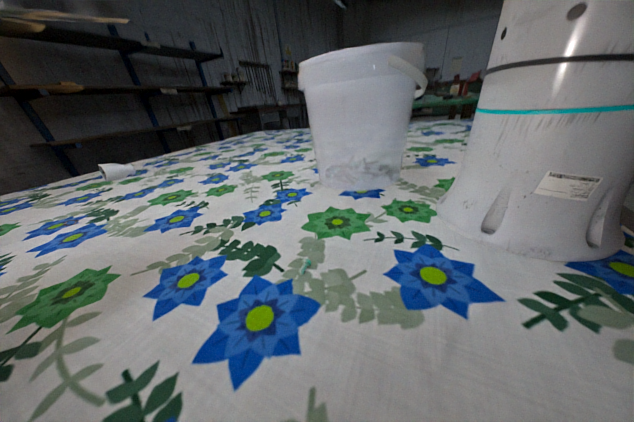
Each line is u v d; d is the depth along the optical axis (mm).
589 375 112
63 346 160
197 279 210
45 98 1739
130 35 2181
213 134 3207
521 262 186
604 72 134
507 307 151
